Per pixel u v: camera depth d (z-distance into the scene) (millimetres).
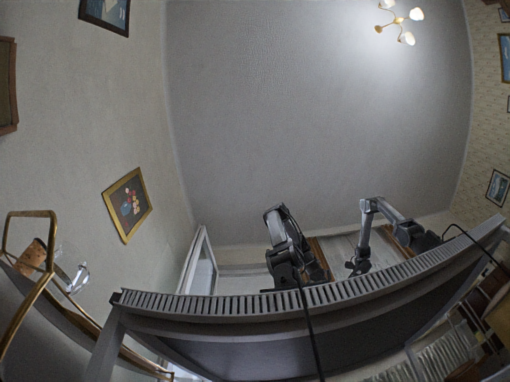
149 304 260
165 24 1317
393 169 2198
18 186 285
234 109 1811
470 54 1289
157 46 1328
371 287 266
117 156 973
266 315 253
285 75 1682
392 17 1293
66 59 422
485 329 486
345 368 725
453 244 287
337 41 1510
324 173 2172
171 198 1805
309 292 284
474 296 828
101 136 808
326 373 725
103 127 818
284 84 1724
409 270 273
